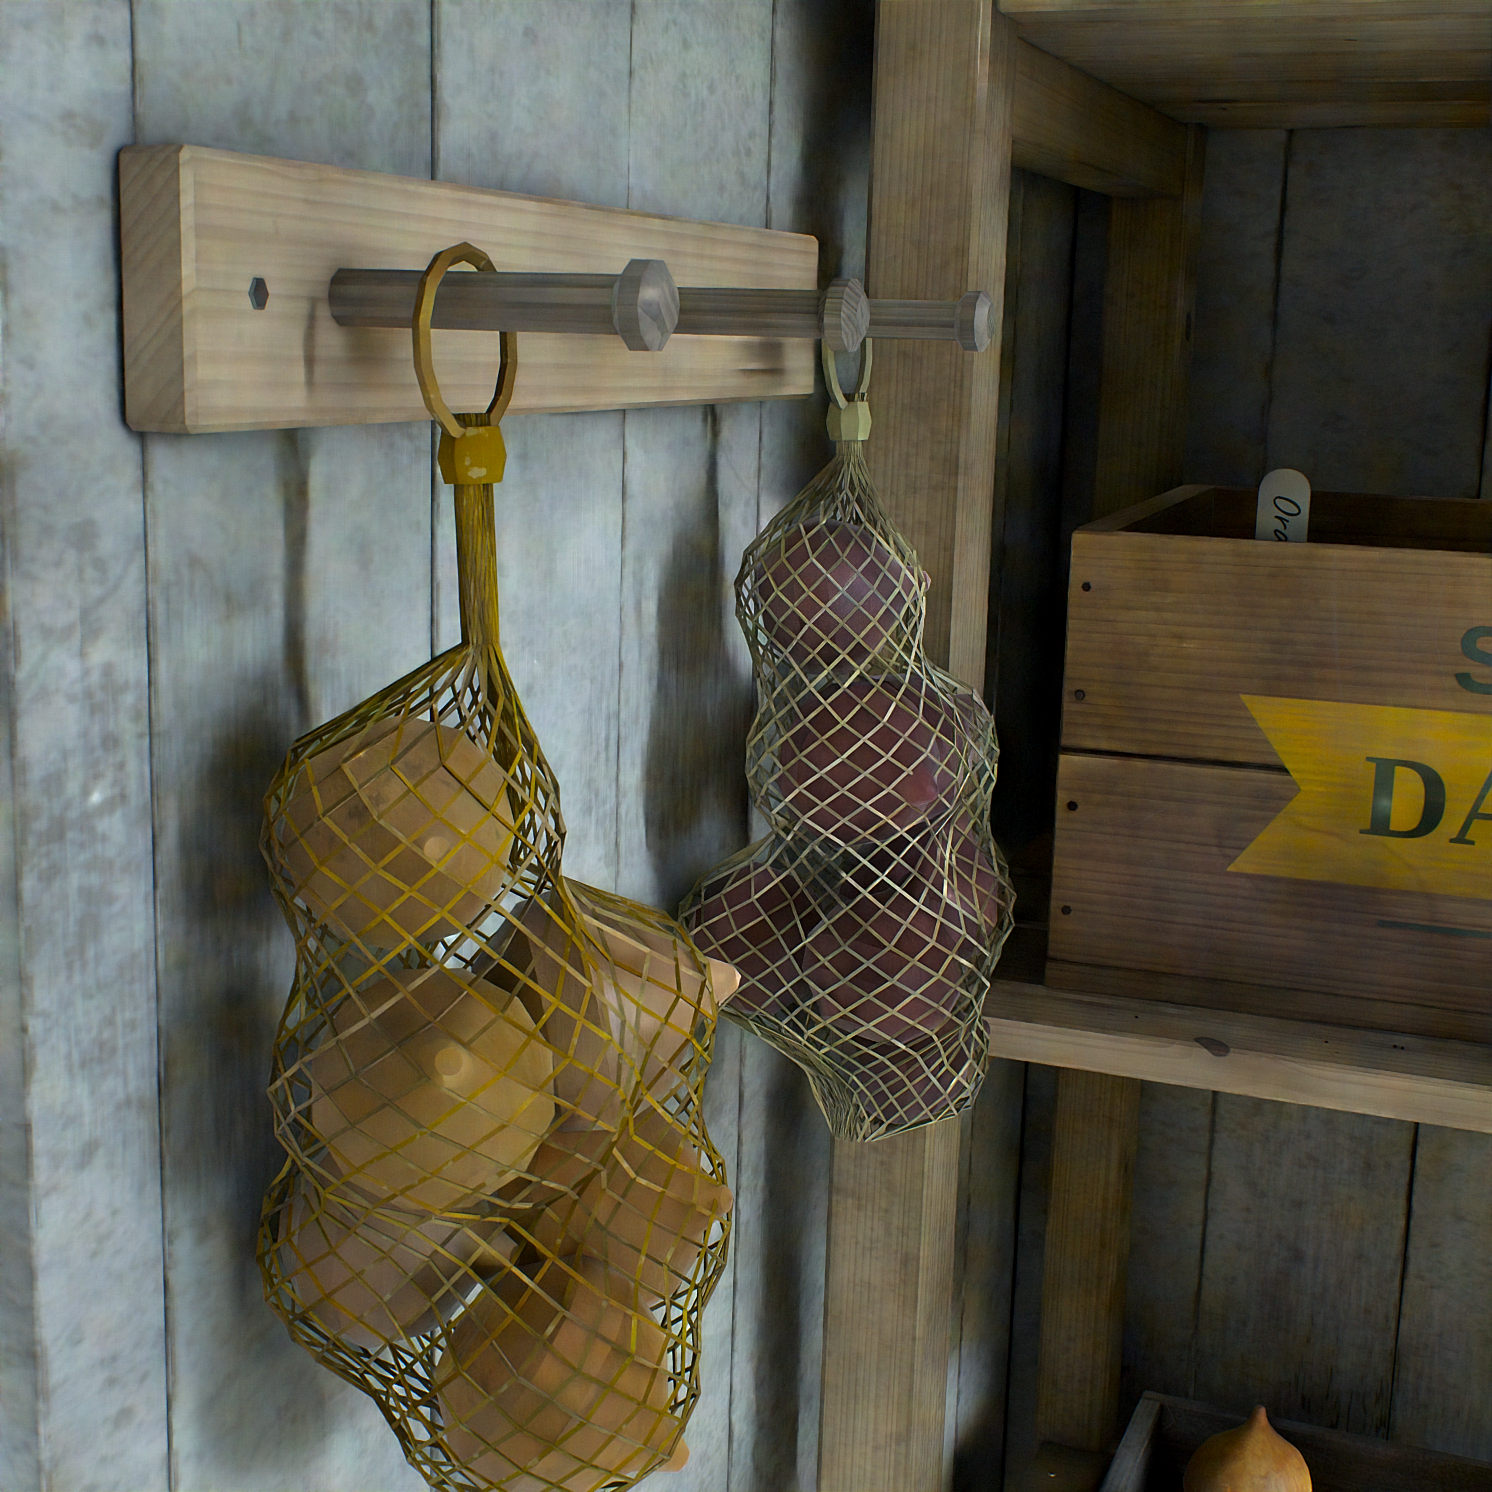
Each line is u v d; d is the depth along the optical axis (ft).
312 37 1.699
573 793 2.285
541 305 1.572
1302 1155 4.261
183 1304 1.709
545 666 2.193
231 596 1.673
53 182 1.435
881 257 2.672
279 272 1.575
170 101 1.543
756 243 2.435
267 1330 1.828
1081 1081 4.222
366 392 1.702
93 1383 1.608
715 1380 2.887
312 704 1.796
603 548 2.293
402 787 1.577
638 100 2.267
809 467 2.866
